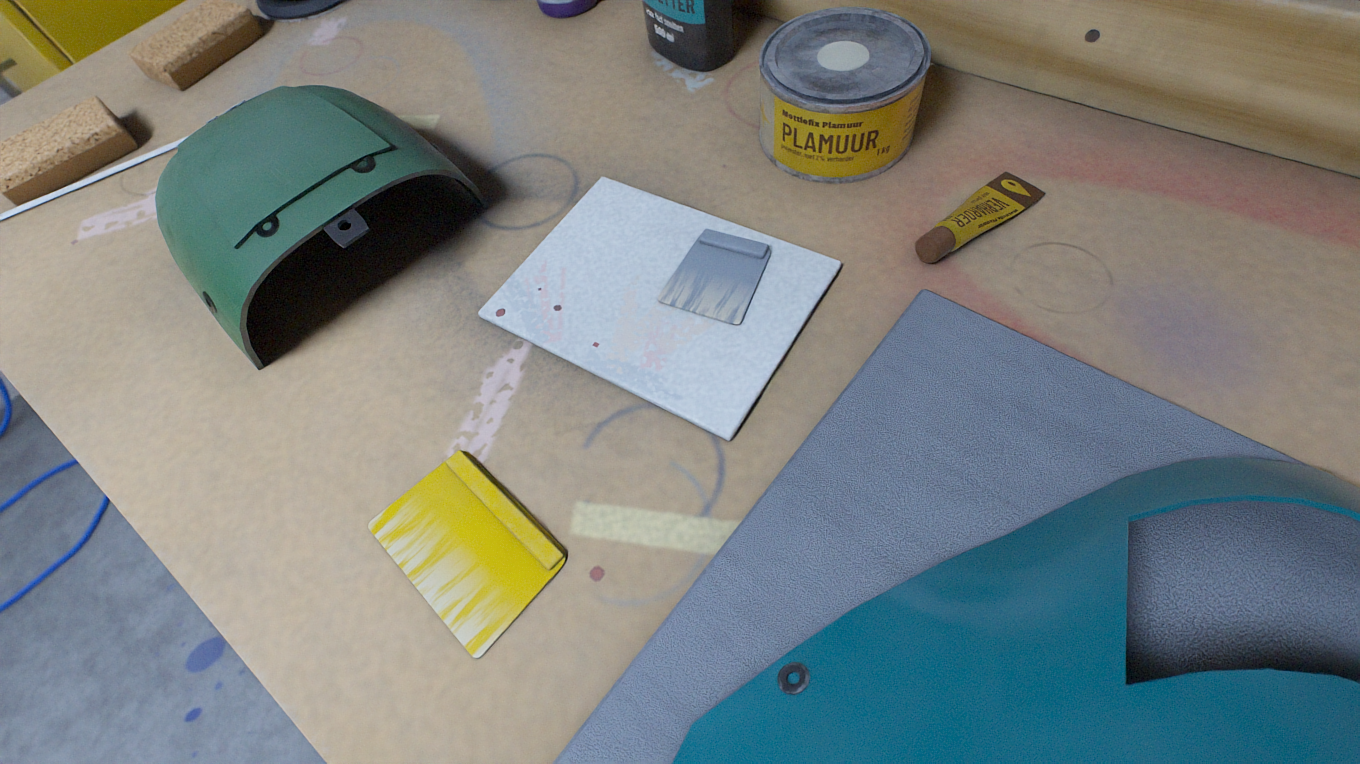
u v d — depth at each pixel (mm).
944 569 310
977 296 409
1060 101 491
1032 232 430
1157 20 420
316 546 378
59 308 513
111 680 1286
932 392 367
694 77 564
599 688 318
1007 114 491
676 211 473
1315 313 374
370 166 413
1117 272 405
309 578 368
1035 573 288
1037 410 354
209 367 461
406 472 396
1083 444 340
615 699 306
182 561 384
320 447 413
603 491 373
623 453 384
